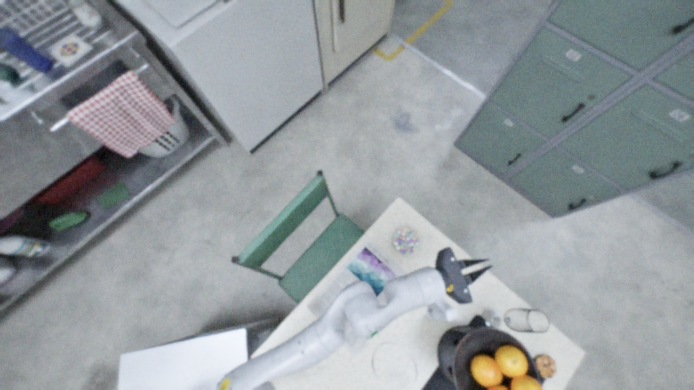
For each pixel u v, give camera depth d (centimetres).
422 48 217.3
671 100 92.4
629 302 156.6
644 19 83.5
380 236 95.7
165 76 125.5
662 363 147.0
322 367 83.2
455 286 59.8
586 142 122.2
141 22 107.4
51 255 148.6
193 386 97.8
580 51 100.1
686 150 99.3
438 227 171.4
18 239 136.0
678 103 91.7
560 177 145.1
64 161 116.1
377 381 81.9
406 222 97.2
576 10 92.9
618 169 120.9
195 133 171.8
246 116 155.2
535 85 120.0
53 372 148.6
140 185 161.0
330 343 52.9
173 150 166.4
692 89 87.1
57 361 150.3
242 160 187.7
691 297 157.2
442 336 84.7
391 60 213.9
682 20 78.6
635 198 175.8
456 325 86.5
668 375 145.2
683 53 83.0
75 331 154.9
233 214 175.5
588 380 144.8
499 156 164.9
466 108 199.1
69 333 154.6
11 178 106.4
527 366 67.8
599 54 96.9
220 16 107.8
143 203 178.6
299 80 169.2
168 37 102.1
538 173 153.4
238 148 190.7
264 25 125.2
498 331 69.6
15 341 153.7
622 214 172.9
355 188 180.3
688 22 75.1
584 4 90.4
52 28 106.2
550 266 163.3
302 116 198.5
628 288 159.0
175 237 171.2
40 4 110.0
